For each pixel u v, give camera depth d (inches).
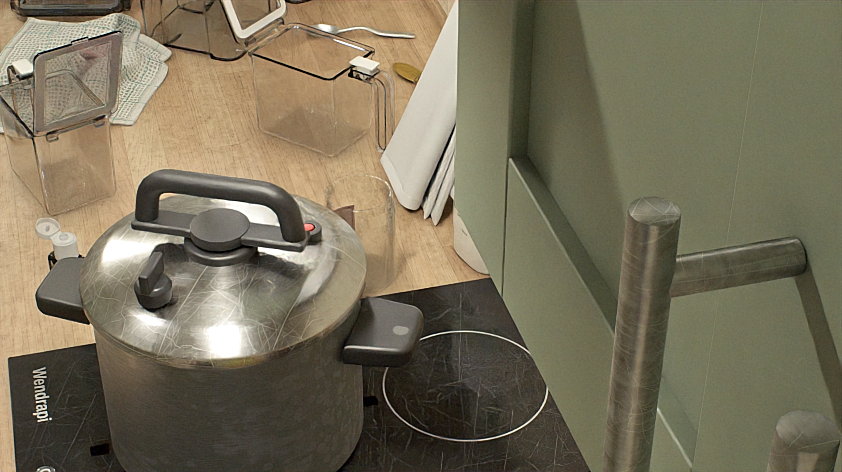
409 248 60.64
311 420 47.33
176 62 73.01
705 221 16.56
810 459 10.65
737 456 15.90
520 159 22.58
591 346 20.14
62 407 52.58
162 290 44.75
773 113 13.86
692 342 17.47
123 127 68.14
